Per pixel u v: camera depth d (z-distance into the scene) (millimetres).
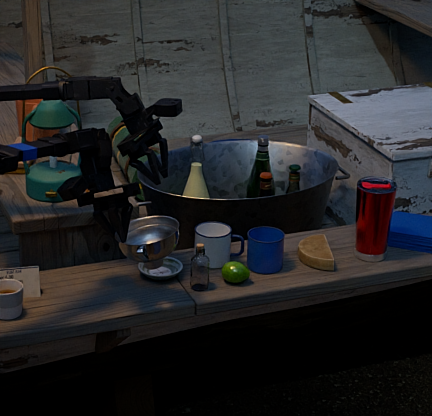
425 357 3422
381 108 2954
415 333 3557
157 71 3729
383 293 2729
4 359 2318
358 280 2364
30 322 2139
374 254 2411
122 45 3673
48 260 2375
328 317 2735
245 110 3802
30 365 2366
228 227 2388
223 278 2330
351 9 3895
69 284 2287
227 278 2292
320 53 3889
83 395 3138
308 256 2380
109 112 3662
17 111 2694
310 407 3151
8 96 2166
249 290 2283
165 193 2569
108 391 2833
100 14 3630
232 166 2910
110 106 3663
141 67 3682
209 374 3296
